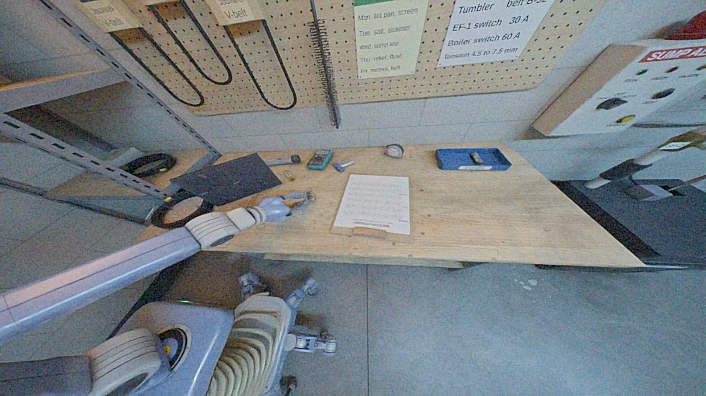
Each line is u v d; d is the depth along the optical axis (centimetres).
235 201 64.2
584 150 78.0
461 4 39.7
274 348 72.7
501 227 46.6
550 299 96.1
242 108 67.3
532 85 54.1
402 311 99.1
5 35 51.7
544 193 53.1
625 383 73.5
